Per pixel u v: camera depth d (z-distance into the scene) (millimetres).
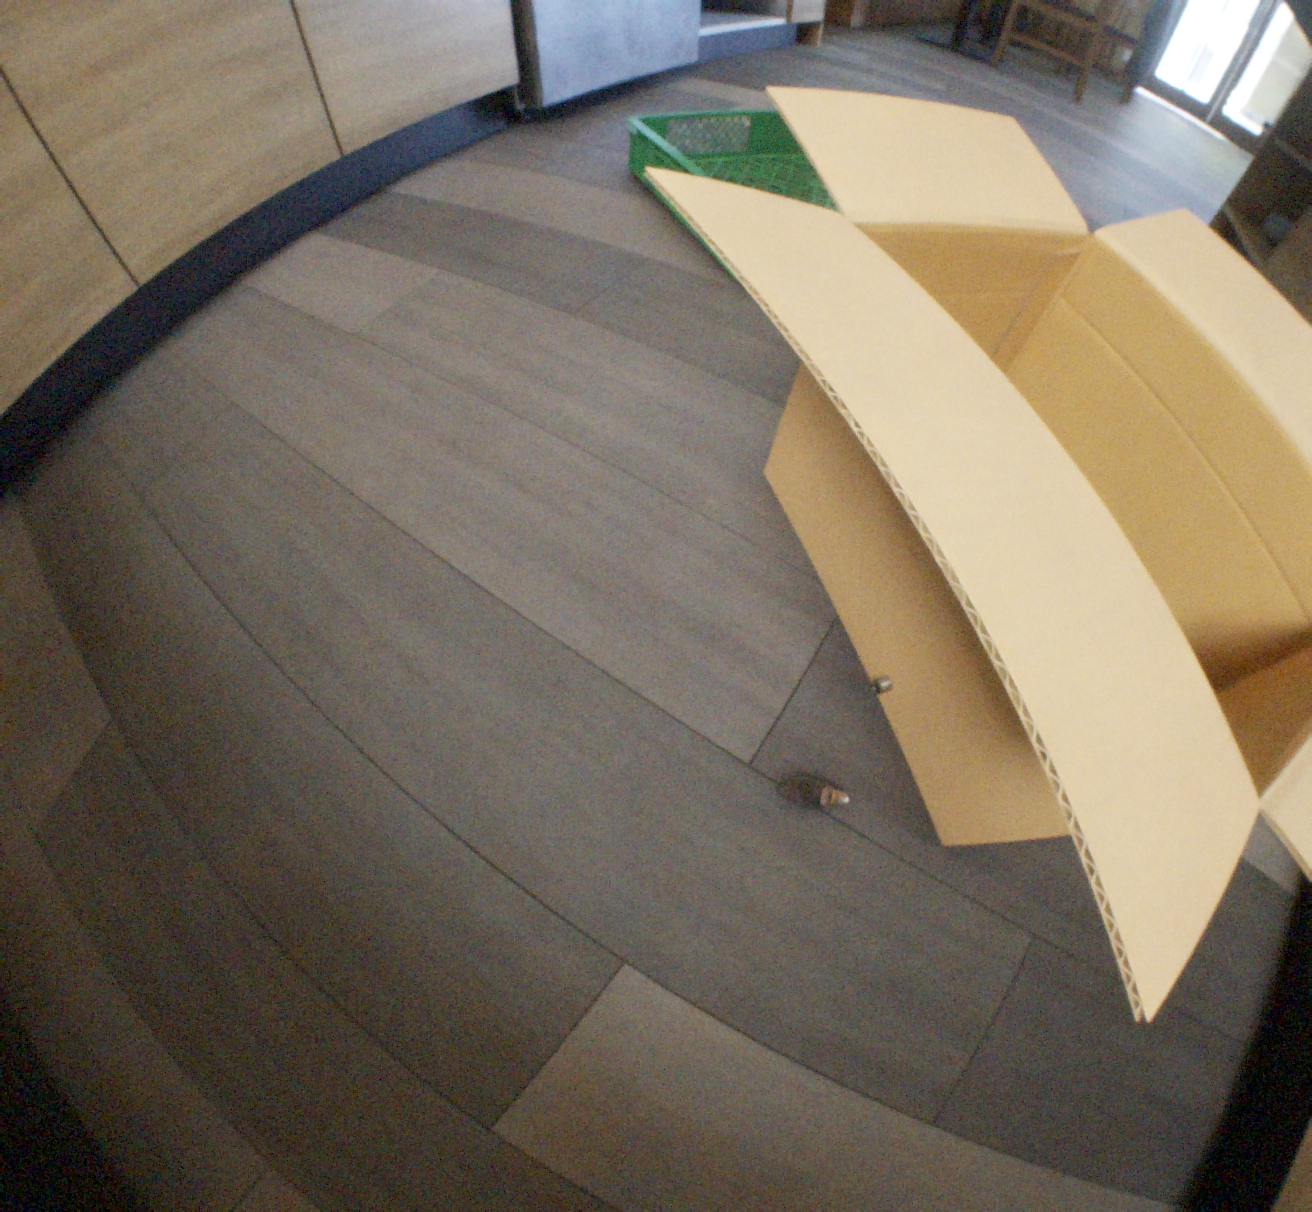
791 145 752
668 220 654
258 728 355
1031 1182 202
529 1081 261
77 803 316
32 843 294
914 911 304
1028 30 2284
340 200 709
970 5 1562
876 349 152
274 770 342
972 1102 240
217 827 320
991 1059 252
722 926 305
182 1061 238
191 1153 203
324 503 445
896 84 1165
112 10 237
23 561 423
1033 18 2186
